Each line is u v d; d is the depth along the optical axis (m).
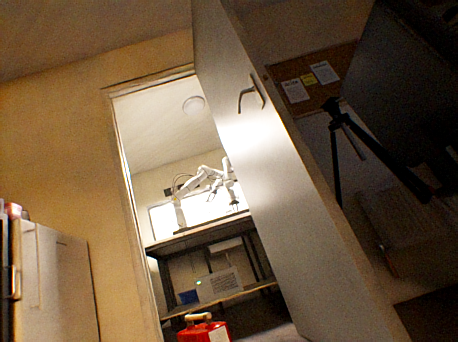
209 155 4.131
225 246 3.076
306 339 1.157
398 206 1.344
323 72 1.799
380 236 1.347
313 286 0.914
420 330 0.884
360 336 0.702
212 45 1.295
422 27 0.588
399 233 1.290
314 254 0.835
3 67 1.927
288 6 2.092
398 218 1.322
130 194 1.651
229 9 1.004
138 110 2.789
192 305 2.282
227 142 1.558
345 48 1.865
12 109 1.912
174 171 4.073
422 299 1.196
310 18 2.023
